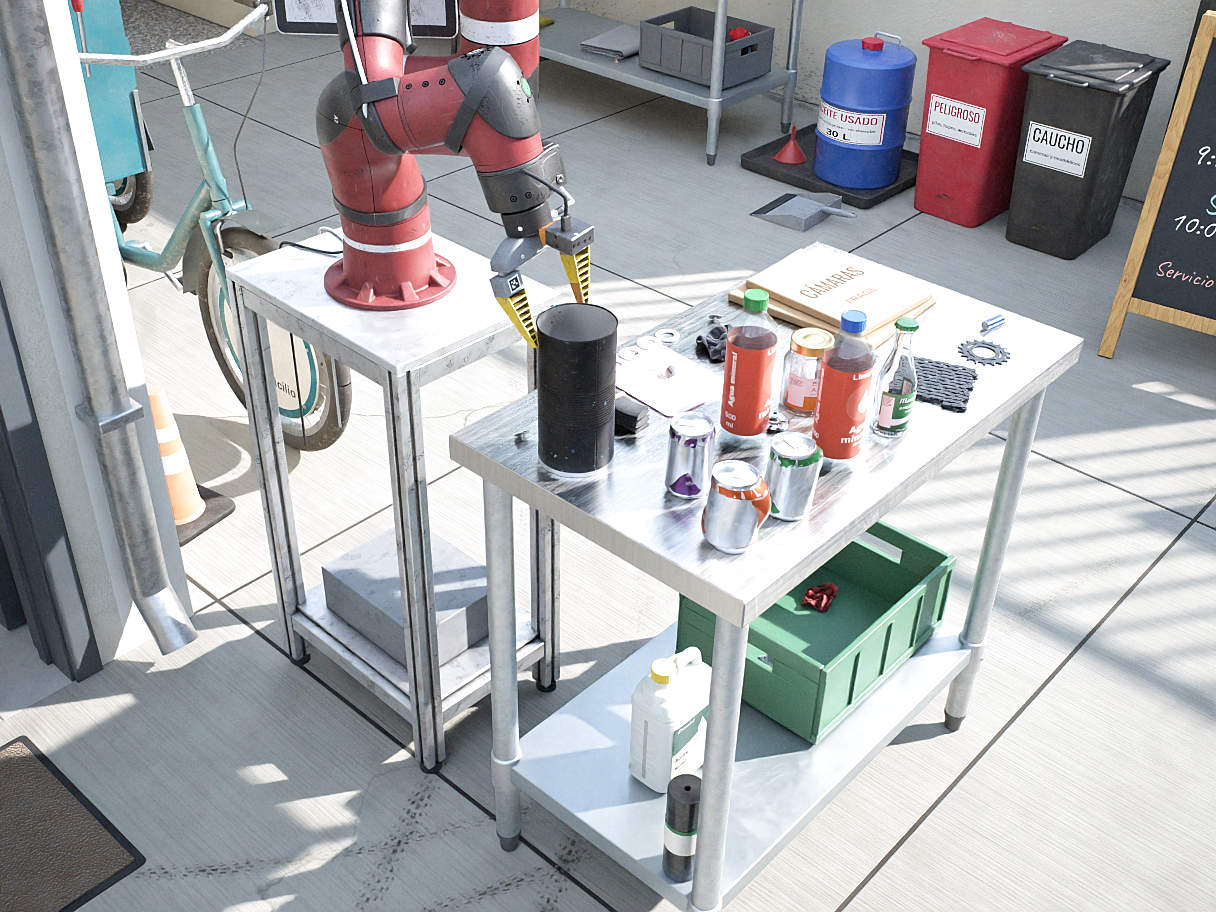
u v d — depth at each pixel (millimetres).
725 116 5223
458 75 1465
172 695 2515
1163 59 4067
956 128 4248
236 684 2543
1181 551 2956
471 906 2136
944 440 1777
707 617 2191
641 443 1755
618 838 1982
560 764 2102
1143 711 2537
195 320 3743
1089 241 4233
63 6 2007
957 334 2025
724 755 1691
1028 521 3037
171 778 2345
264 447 2286
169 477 2878
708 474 1635
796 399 1805
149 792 2317
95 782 2334
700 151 4906
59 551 2382
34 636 2553
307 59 5702
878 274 2128
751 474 1531
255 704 2500
